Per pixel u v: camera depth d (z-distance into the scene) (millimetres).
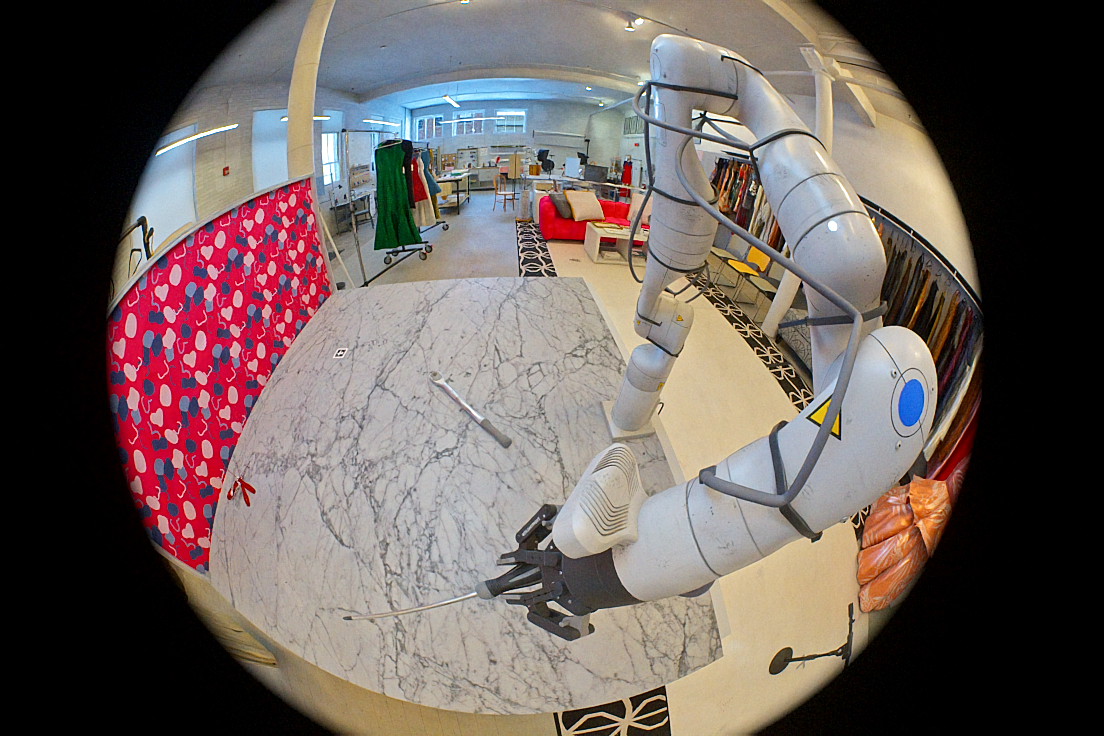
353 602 254
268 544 257
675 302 453
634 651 240
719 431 1572
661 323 447
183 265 180
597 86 4980
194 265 229
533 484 536
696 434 1561
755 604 615
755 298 3406
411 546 393
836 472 54
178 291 177
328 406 619
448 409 672
